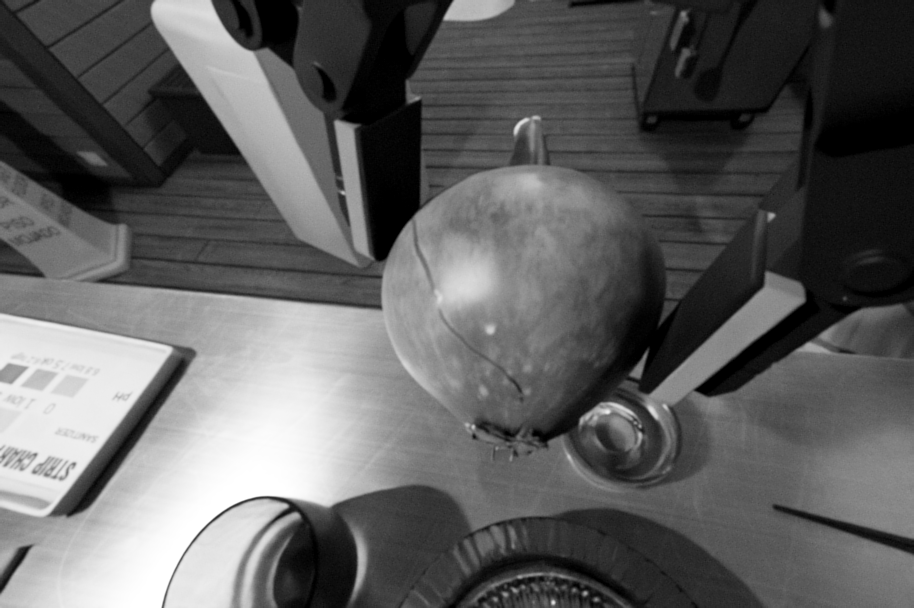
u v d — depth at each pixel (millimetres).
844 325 480
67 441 324
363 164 79
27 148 1968
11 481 311
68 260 1637
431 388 91
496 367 75
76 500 295
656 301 80
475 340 74
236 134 1228
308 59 68
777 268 55
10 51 1527
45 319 408
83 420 333
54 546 285
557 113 2064
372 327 361
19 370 369
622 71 2223
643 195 1661
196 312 393
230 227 1827
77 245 1614
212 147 2135
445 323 76
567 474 274
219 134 2050
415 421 307
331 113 73
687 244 1491
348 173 83
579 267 70
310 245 1708
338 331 362
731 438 276
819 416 279
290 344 359
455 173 1875
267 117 1044
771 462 266
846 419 276
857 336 471
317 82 68
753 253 59
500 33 2654
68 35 1661
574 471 274
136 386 346
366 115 75
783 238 56
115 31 1813
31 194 1503
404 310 84
